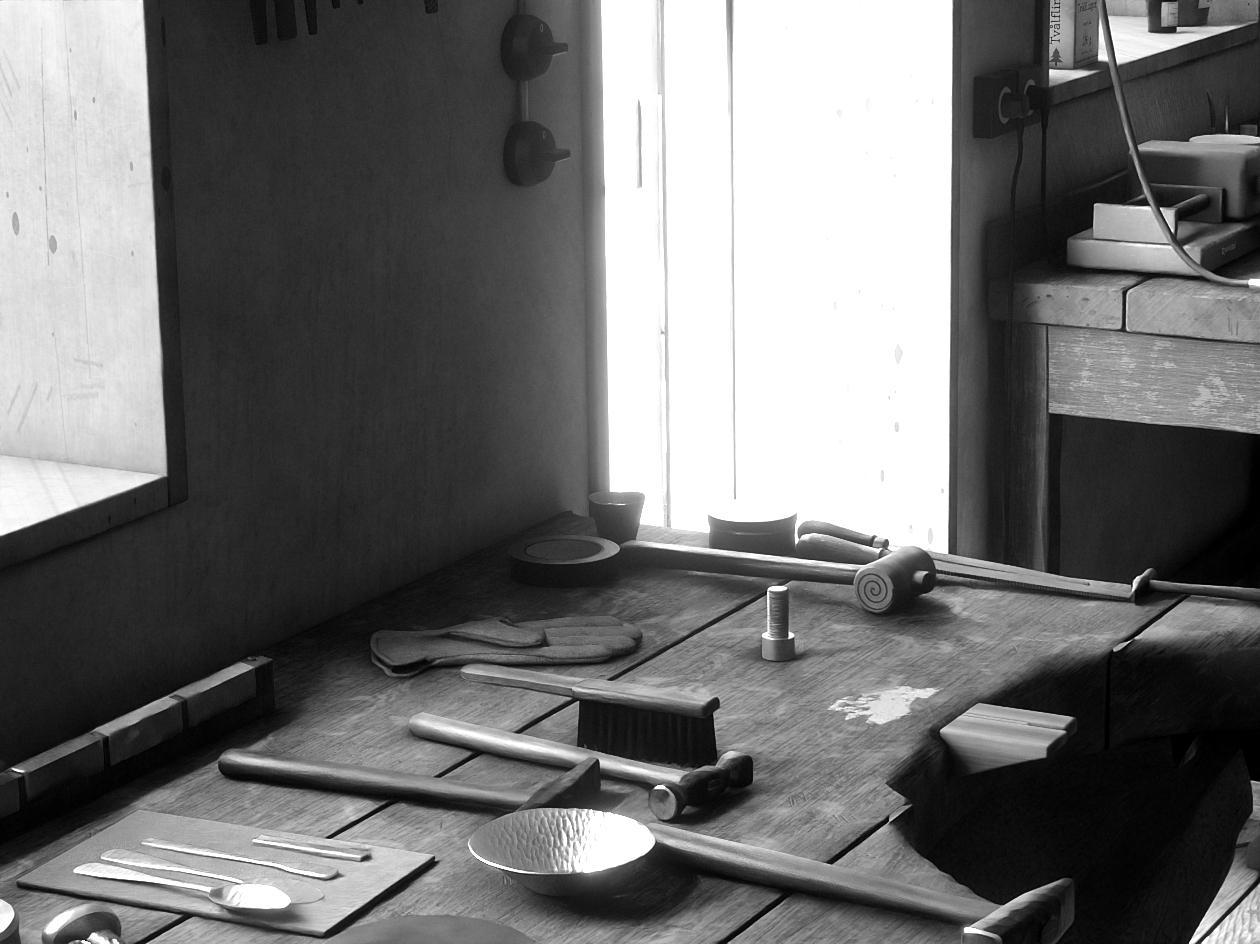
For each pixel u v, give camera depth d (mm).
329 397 3090
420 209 3198
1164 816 3042
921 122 4341
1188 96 5183
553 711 2834
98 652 2812
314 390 3066
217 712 2759
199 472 2917
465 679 2924
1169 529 5319
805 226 4460
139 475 2856
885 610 3092
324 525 3105
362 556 3170
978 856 2914
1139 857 3016
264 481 3008
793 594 3179
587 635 3011
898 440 4462
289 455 3040
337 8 3035
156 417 2848
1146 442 5175
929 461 4446
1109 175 4846
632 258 4568
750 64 4447
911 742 2733
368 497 3169
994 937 2223
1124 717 2995
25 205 2867
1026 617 3087
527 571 3218
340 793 2630
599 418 3541
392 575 3222
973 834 2921
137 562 2849
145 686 2878
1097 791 3032
